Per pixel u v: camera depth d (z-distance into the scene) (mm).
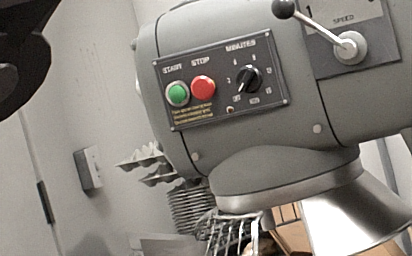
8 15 113
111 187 3075
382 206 1691
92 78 3124
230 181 1669
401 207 1731
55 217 2717
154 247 1625
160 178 2532
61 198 2794
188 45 1648
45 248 2661
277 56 1603
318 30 1544
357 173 1722
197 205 2480
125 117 3271
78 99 3012
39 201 2688
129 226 3124
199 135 1667
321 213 1633
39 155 2716
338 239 1609
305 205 1639
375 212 1669
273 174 1639
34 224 2639
